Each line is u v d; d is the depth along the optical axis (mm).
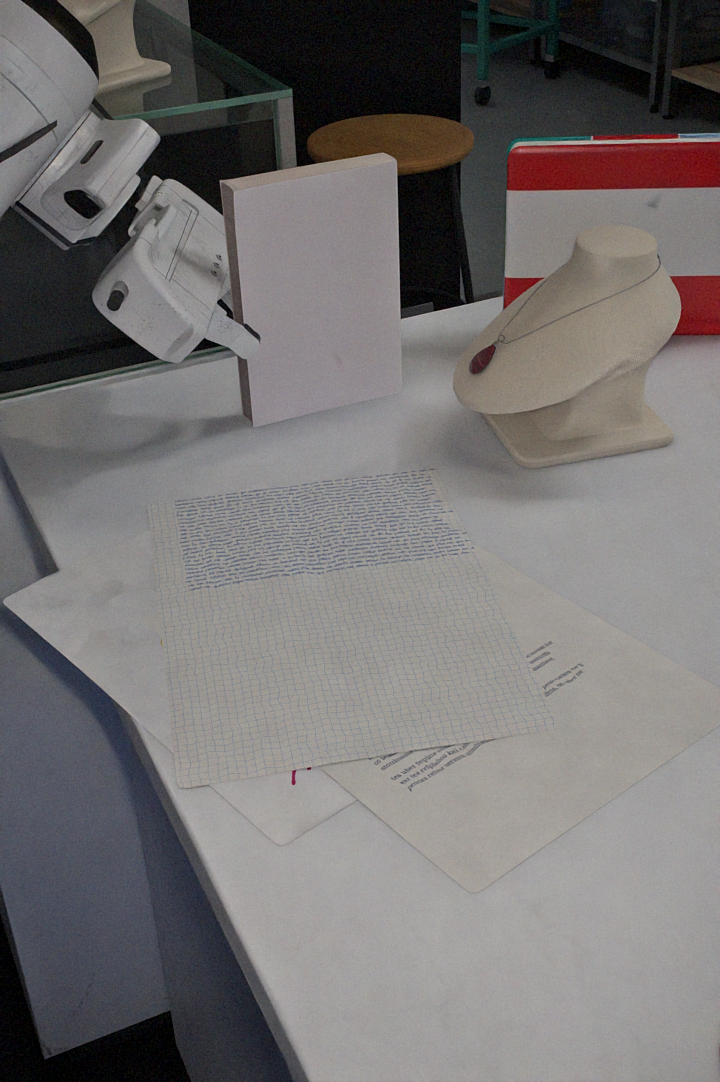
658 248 1123
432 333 1192
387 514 939
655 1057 574
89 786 1400
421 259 3259
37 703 1322
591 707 762
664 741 737
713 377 1100
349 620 836
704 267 1129
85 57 848
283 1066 980
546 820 691
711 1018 589
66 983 1523
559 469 986
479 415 1061
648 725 748
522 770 722
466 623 830
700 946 621
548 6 5267
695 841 676
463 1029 589
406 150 2616
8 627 1266
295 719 760
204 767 733
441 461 1003
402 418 1062
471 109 4958
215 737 752
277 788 718
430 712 762
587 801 701
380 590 860
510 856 671
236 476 996
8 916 1440
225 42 2811
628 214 1109
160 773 733
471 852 674
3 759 1337
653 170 1088
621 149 1082
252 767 731
